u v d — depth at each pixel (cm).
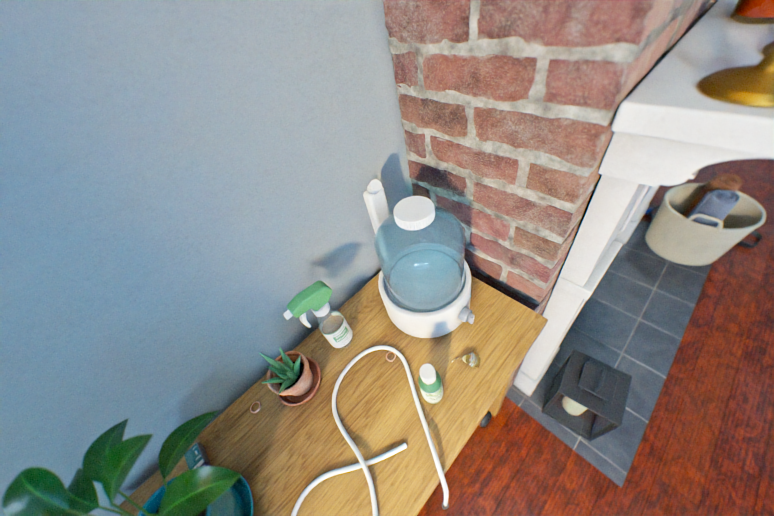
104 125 30.8
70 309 35.6
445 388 53.7
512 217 54.7
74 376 39.1
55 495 29.5
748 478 89.7
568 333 129.7
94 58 28.3
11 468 38.6
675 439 98.9
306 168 50.0
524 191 49.1
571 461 99.9
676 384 109.5
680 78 33.3
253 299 54.2
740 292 128.2
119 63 29.6
